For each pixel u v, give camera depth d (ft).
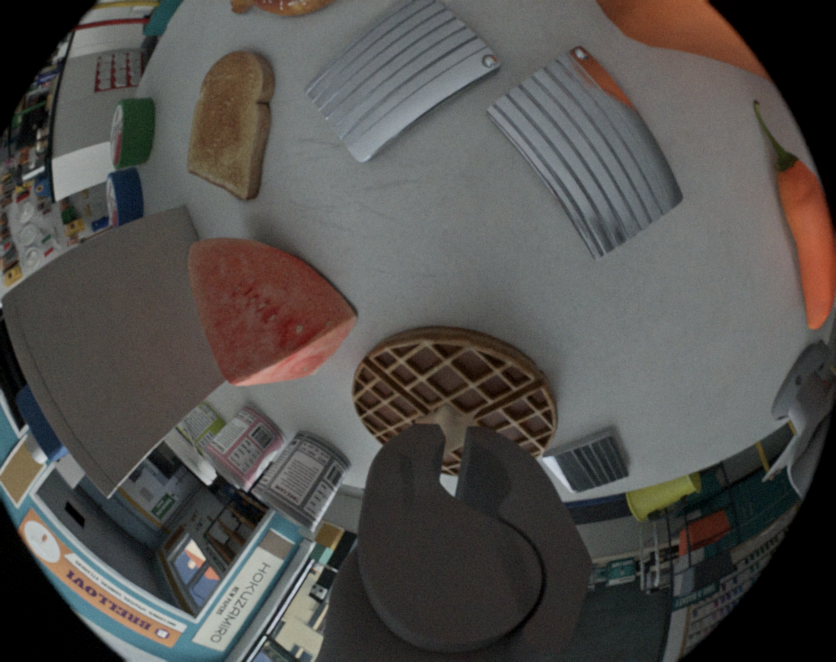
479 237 0.440
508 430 0.596
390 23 0.252
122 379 0.433
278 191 0.533
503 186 0.381
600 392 0.490
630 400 0.465
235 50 0.345
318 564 7.028
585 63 0.197
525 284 0.450
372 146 0.393
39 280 0.196
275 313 0.527
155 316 0.564
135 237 0.510
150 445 0.455
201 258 0.458
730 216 0.192
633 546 3.125
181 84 0.427
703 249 0.258
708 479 2.286
